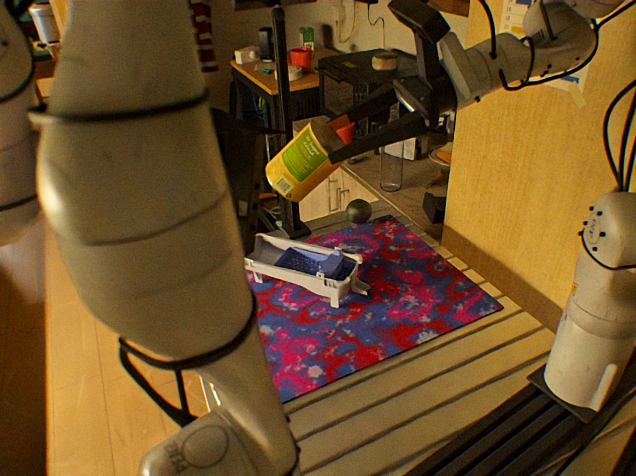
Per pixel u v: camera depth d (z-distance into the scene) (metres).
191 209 0.231
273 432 0.330
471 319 0.955
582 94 0.830
